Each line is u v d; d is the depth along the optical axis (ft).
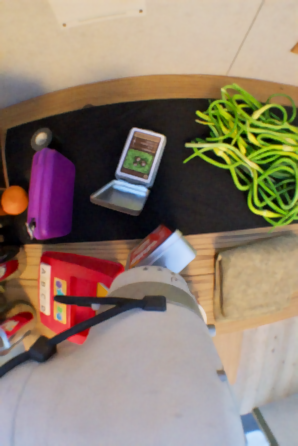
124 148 1.036
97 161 1.103
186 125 1.077
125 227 1.086
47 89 1.117
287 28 0.583
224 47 0.824
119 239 1.087
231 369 1.318
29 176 1.128
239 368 3.814
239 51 0.837
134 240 1.089
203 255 1.066
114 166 1.096
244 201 1.050
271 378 3.733
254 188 0.945
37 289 1.117
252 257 0.933
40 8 0.502
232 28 0.674
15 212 1.002
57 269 0.973
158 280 0.360
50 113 1.138
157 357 0.168
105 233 1.092
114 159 1.097
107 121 1.105
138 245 1.020
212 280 1.058
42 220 0.781
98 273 0.913
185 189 1.071
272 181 0.996
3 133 1.160
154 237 0.875
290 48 0.714
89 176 1.103
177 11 0.607
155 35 0.768
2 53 0.686
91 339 0.238
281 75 0.976
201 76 1.085
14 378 0.168
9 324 0.836
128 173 1.008
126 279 0.462
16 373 0.177
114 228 1.089
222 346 1.331
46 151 0.796
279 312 1.010
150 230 1.078
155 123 1.088
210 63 0.981
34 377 0.167
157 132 1.086
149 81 1.104
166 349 0.180
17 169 1.135
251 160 0.959
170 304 0.282
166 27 0.712
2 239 1.140
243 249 0.956
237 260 0.933
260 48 0.778
